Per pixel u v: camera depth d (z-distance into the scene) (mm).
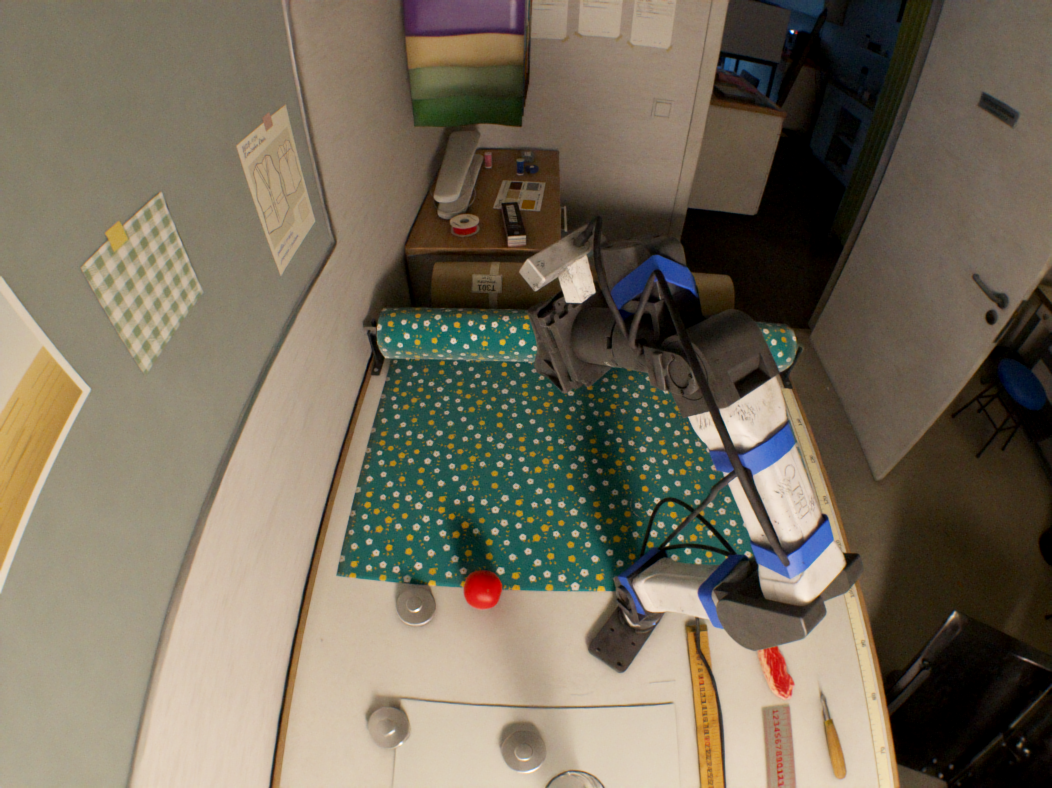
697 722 624
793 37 4698
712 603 463
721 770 571
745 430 344
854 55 4062
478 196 1528
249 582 581
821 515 361
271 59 518
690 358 286
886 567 1679
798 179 4140
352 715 614
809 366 2431
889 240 1811
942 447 2091
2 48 159
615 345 440
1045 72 841
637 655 703
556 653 703
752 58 4583
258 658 576
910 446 1744
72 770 213
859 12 3766
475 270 1215
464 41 1002
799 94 4878
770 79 4758
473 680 669
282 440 702
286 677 649
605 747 604
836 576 364
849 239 2190
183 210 414
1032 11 805
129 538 349
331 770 552
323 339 849
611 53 1533
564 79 1616
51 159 231
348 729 599
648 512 873
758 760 581
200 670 440
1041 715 838
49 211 241
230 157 482
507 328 990
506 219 1364
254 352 594
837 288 2258
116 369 340
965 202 1329
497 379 1071
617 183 1947
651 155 1844
